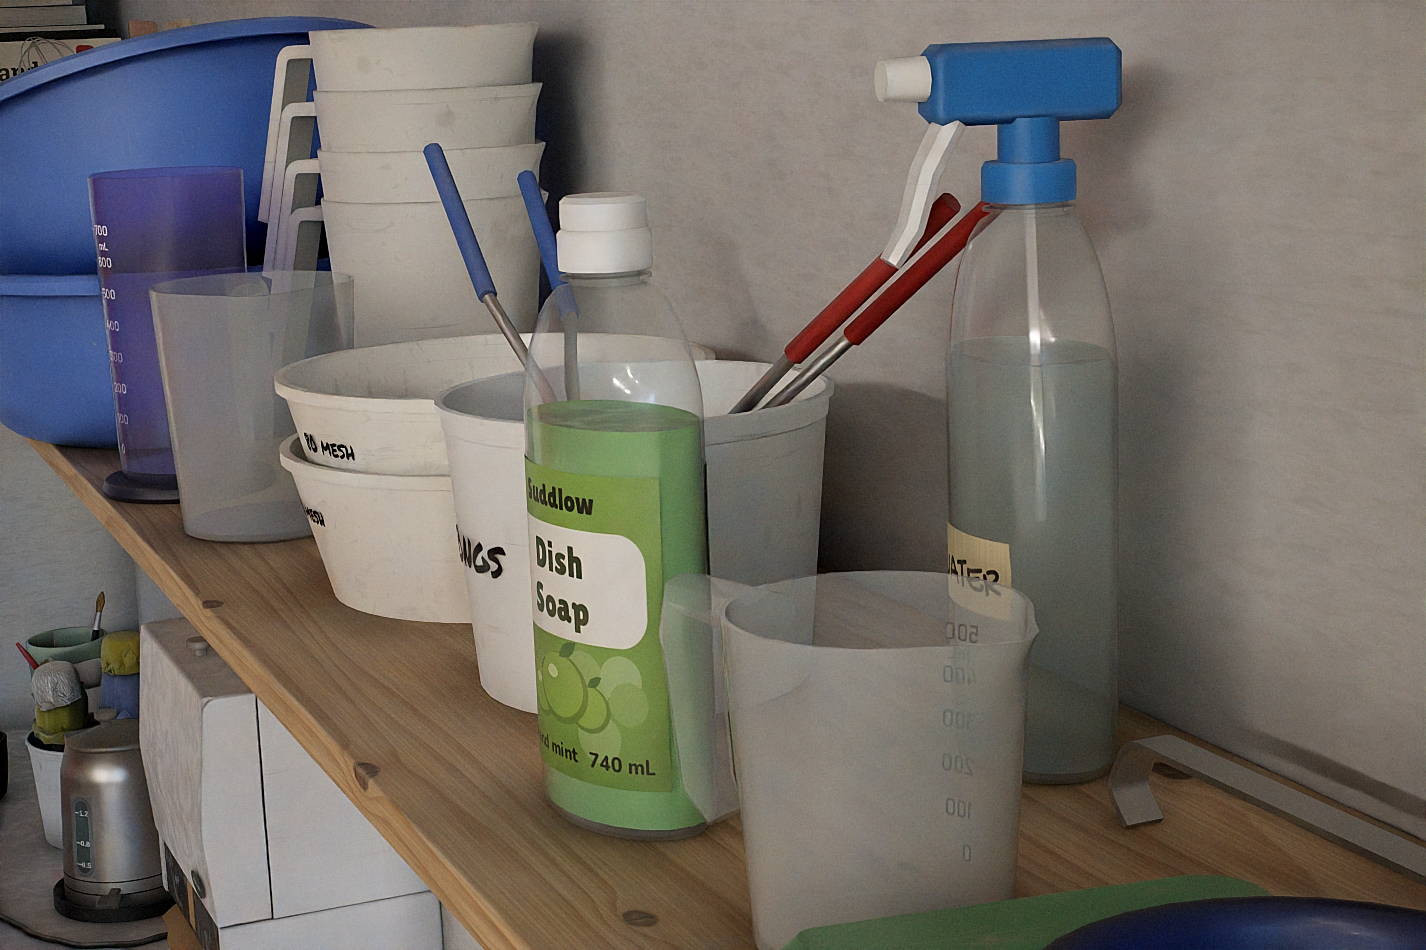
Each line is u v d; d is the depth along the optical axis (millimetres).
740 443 941
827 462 1196
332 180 1420
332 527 1140
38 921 2555
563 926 749
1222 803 840
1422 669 790
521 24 1395
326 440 1128
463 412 1034
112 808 2531
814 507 991
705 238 1308
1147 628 941
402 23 1801
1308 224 819
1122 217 925
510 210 1412
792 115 1189
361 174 1400
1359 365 803
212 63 1554
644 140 1375
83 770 2532
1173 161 889
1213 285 875
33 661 3016
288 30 1567
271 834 1912
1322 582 834
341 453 1123
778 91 1201
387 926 1964
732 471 942
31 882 2672
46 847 2785
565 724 833
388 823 879
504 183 1411
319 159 1436
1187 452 902
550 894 776
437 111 1385
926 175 844
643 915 756
